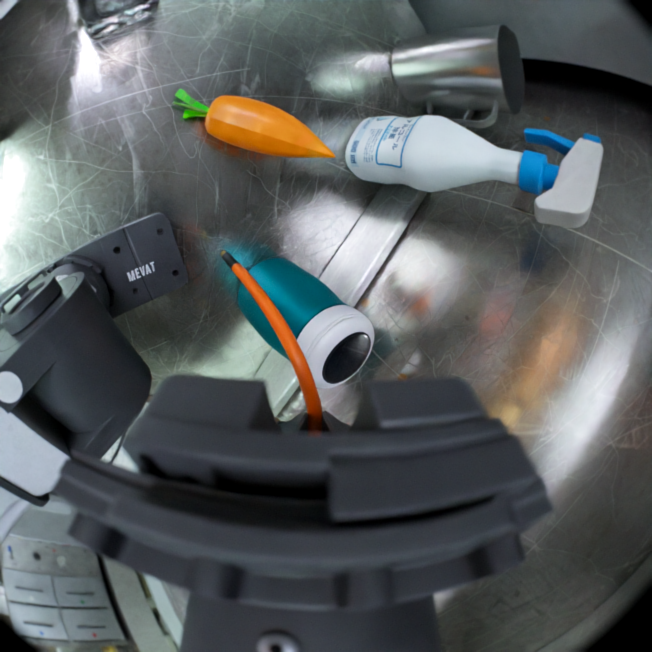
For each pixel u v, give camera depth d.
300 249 0.288
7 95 0.054
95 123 0.119
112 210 0.161
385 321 0.266
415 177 0.205
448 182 0.194
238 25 0.132
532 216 0.192
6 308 0.070
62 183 0.124
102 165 0.139
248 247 0.251
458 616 0.091
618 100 0.105
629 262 0.113
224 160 0.197
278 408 0.299
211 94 0.159
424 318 0.240
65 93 0.090
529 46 0.152
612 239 0.128
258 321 0.227
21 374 0.054
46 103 0.083
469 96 0.192
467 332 0.208
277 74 0.177
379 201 0.304
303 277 0.229
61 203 0.130
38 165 0.104
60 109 0.094
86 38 0.072
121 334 0.110
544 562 0.079
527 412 0.150
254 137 0.164
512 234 0.203
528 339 0.169
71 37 0.063
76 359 0.075
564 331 0.149
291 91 0.193
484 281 0.211
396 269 0.279
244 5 0.121
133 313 0.208
